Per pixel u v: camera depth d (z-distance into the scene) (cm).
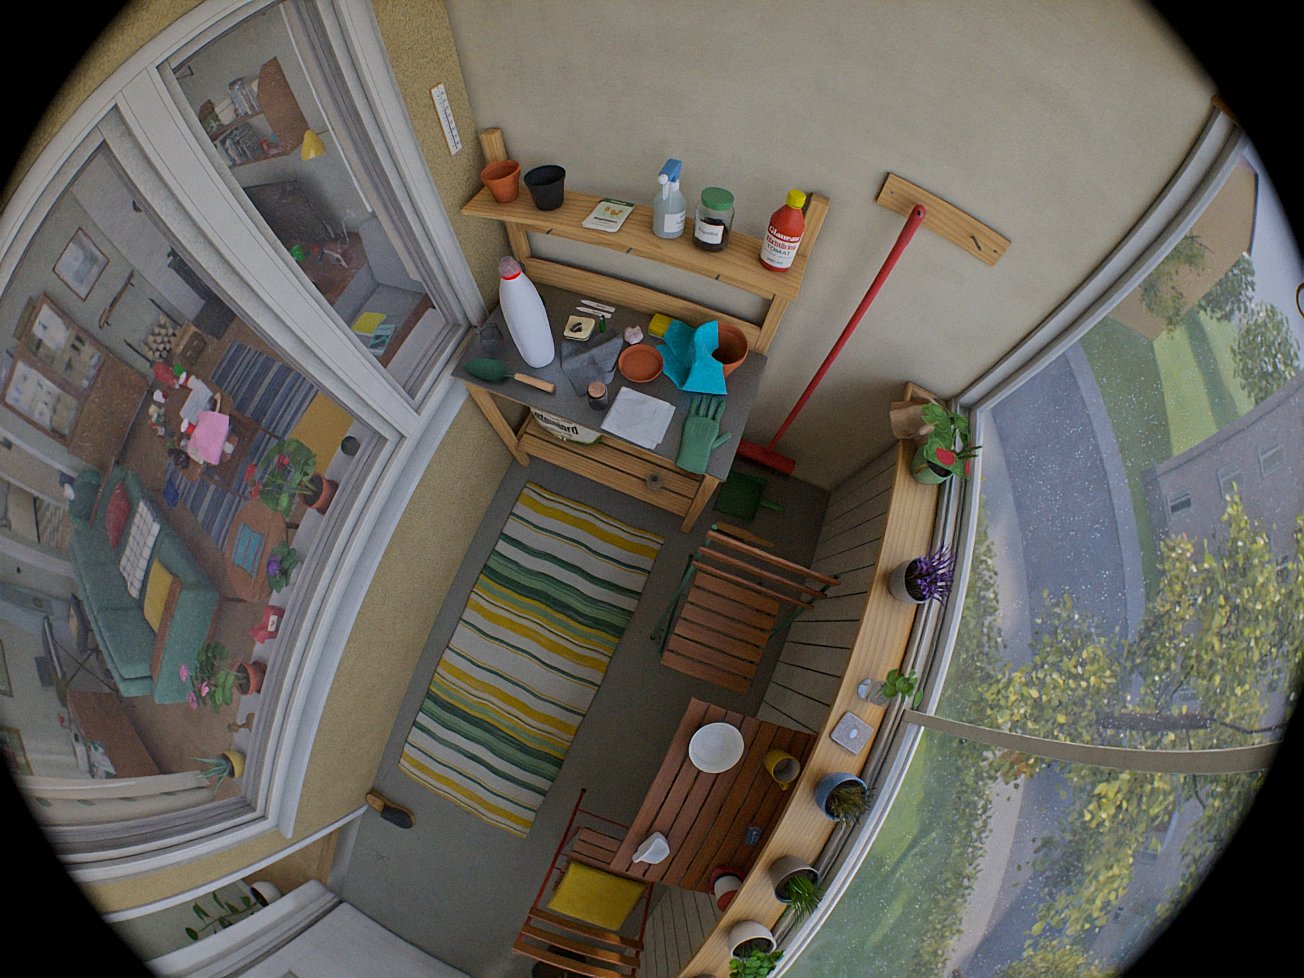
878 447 147.9
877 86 45.3
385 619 136.6
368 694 134.7
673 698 169.6
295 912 83.8
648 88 63.7
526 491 198.2
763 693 169.7
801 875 61.6
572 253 121.9
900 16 30.4
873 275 85.3
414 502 134.9
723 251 85.1
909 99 44.4
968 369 93.4
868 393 124.4
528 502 196.6
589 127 77.2
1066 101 24.0
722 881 80.6
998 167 45.2
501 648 175.1
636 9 46.5
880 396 122.8
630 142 78.4
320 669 102.7
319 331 73.7
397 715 162.5
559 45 57.3
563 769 158.1
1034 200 45.5
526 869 139.0
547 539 191.4
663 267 114.1
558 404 119.1
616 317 129.2
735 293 112.4
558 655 174.6
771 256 79.6
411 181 77.3
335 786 116.9
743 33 46.1
